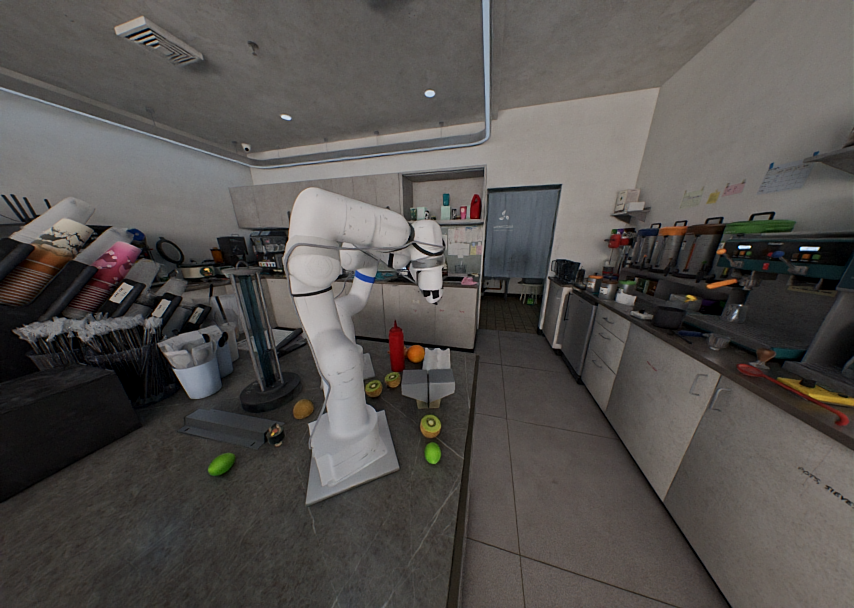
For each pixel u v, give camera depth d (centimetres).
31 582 32.0
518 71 200.1
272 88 207.6
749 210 136.9
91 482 45.3
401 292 266.1
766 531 70.3
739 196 143.0
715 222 157.1
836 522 57.0
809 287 95.4
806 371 77.3
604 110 237.2
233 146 333.5
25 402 43.4
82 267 71.4
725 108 155.9
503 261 311.9
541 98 238.4
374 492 43.2
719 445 85.6
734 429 81.0
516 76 206.2
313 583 31.7
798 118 117.6
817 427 60.0
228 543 36.0
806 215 112.0
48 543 36.1
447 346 275.3
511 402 190.8
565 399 194.0
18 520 39.1
